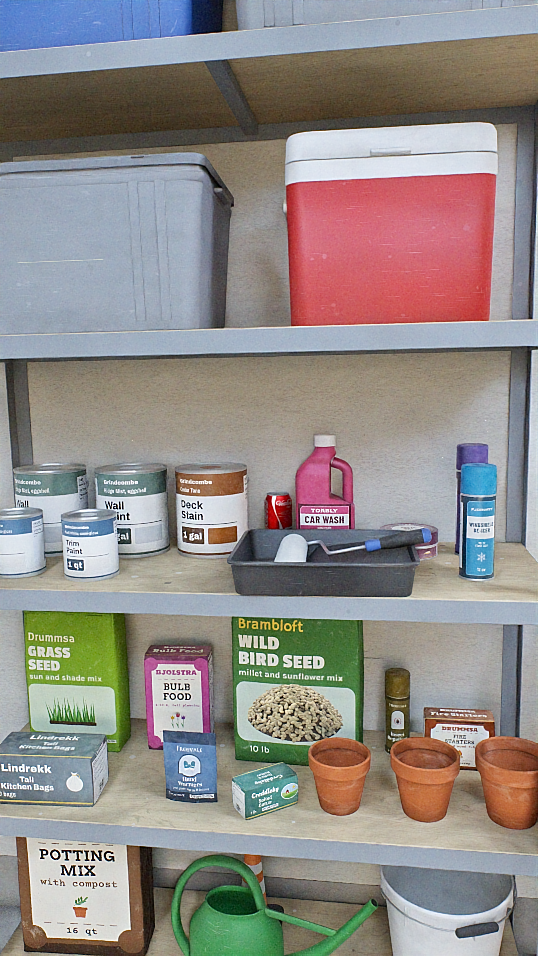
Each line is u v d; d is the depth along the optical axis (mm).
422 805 1434
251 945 1565
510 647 1743
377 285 1336
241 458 1776
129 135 1692
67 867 1709
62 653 1713
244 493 1641
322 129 1630
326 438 1622
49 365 1811
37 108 1521
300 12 1235
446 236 1308
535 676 1751
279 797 1492
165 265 1337
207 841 1437
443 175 1292
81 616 1701
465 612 1297
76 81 1384
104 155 1716
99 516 1452
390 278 1331
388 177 1303
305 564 1306
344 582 1314
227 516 1607
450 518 1724
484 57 1314
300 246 1341
